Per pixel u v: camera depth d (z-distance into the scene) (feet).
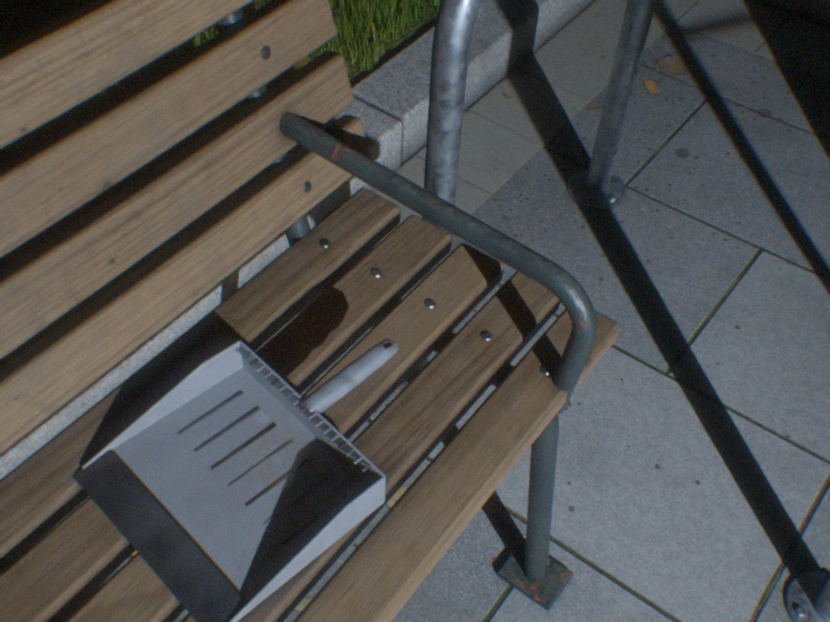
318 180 4.183
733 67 7.885
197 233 3.792
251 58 3.733
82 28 3.179
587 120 7.384
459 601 4.854
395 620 4.777
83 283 3.413
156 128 3.481
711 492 5.335
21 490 3.461
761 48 8.049
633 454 5.464
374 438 3.659
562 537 5.110
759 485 5.381
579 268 6.379
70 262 3.352
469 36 4.123
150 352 5.555
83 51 3.199
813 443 5.578
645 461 5.439
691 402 5.718
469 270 4.249
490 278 4.236
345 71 4.145
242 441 3.611
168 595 3.235
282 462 3.561
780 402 5.752
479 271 4.248
